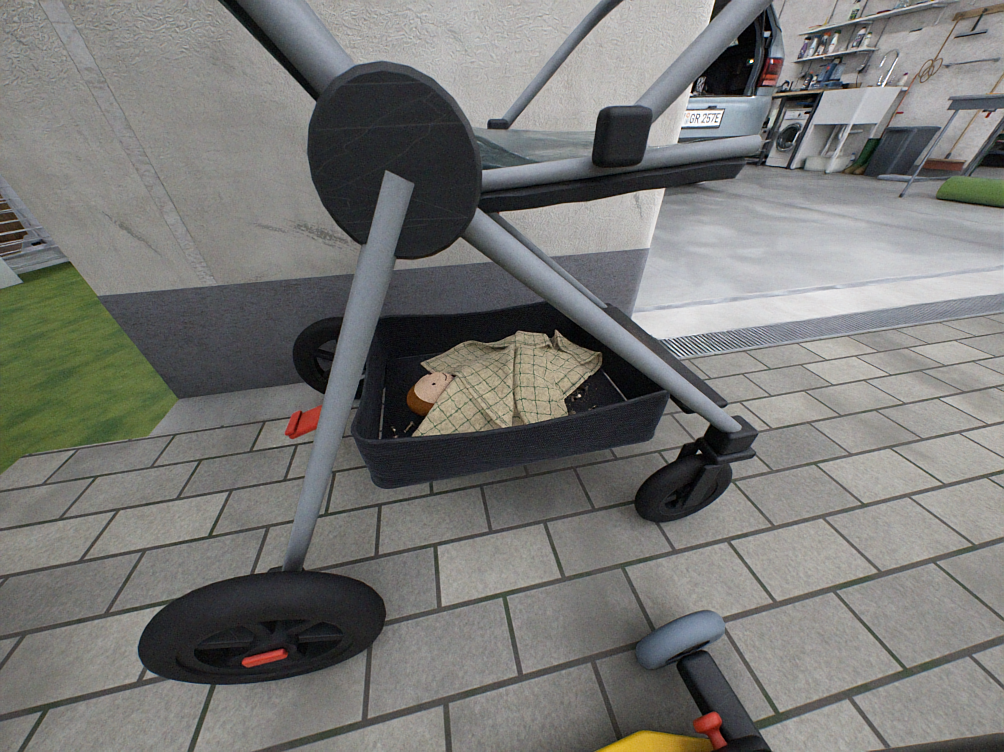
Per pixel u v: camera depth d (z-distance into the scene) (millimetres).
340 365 232
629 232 882
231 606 301
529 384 538
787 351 1030
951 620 474
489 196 245
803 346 1051
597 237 872
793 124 4656
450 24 583
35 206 613
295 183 672
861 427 772
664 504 566
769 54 2645
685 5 633
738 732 339
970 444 726
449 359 683
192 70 553
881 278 1484
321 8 542
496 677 434
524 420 500
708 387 512
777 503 623
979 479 656
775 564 537
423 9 566
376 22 564
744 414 813
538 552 559
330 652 413
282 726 401
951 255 1709
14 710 417
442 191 183
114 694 427
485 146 519
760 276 1527
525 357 573
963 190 2680
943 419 787
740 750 299
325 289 806
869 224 2234
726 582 518
